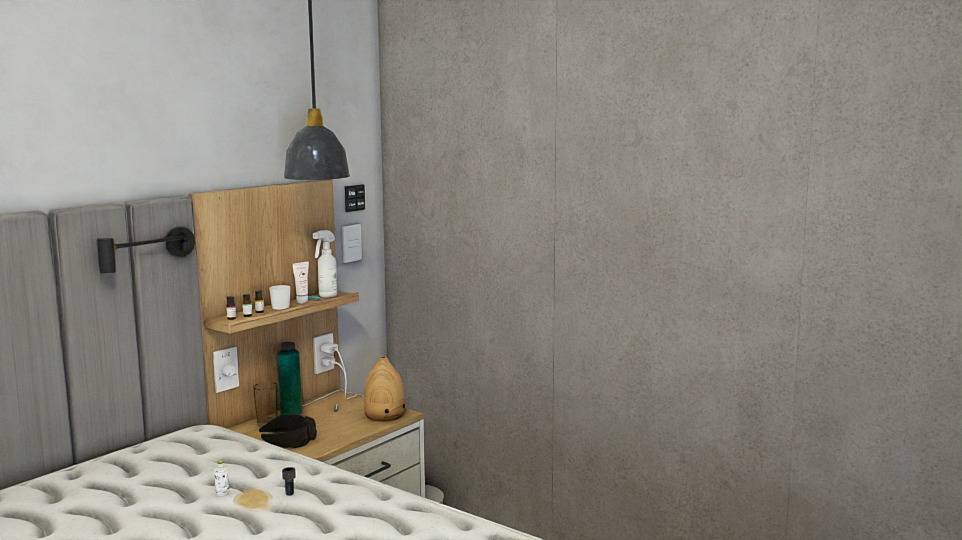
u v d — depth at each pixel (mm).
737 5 2274
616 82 2512
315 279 2902
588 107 2579
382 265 3166
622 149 2533
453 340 3029
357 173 3021
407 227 3079
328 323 2968
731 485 2485
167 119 2442
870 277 2177
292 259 2817
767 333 2356
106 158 2317
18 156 2144
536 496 2913
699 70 2360
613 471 2716
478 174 2858
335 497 2063
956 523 2144
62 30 2193
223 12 2543
